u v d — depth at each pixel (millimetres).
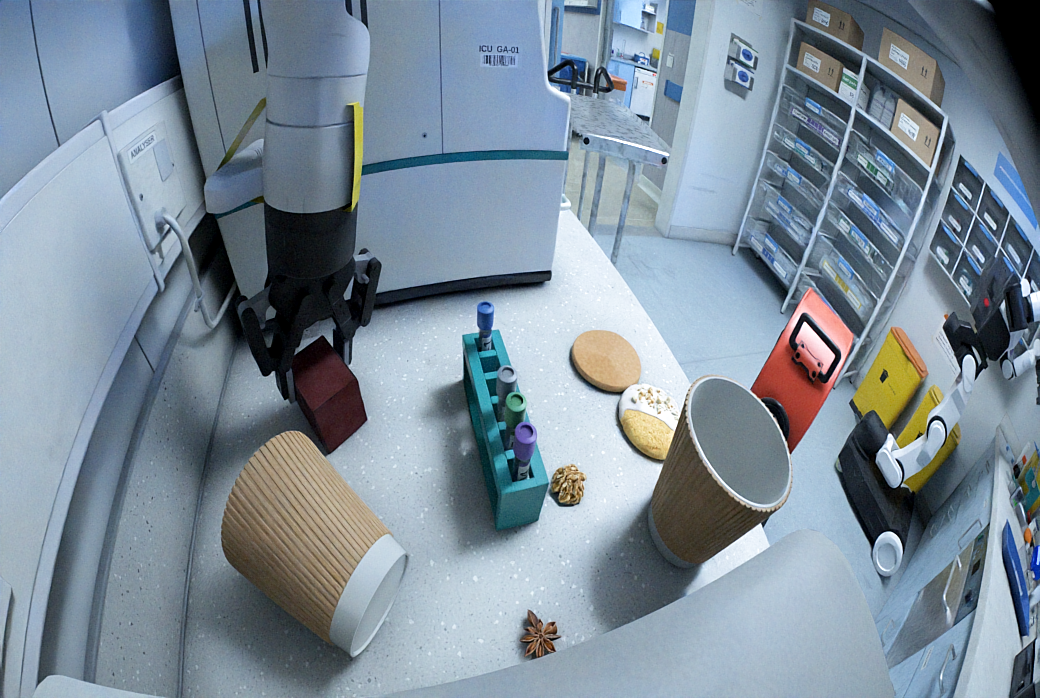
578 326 448
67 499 126
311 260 239
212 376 371
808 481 1343
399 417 371
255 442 355
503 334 437
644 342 436
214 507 313
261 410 378
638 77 4644
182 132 246
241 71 235
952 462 824
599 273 517
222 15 190
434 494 326
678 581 276
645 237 2501
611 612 267
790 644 59
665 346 434
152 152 197
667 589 274
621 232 1199
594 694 62
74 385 138
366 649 255
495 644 258
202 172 298
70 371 134
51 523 110
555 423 367
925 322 984
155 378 263
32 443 100
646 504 317
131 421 230
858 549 1109
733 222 2481
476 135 342
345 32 150
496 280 472
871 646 52
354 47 162
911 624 470
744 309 2083
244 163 207
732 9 1261
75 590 140
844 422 1551
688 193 2277
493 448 289
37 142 88
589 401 382
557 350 423
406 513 316
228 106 253
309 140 185
